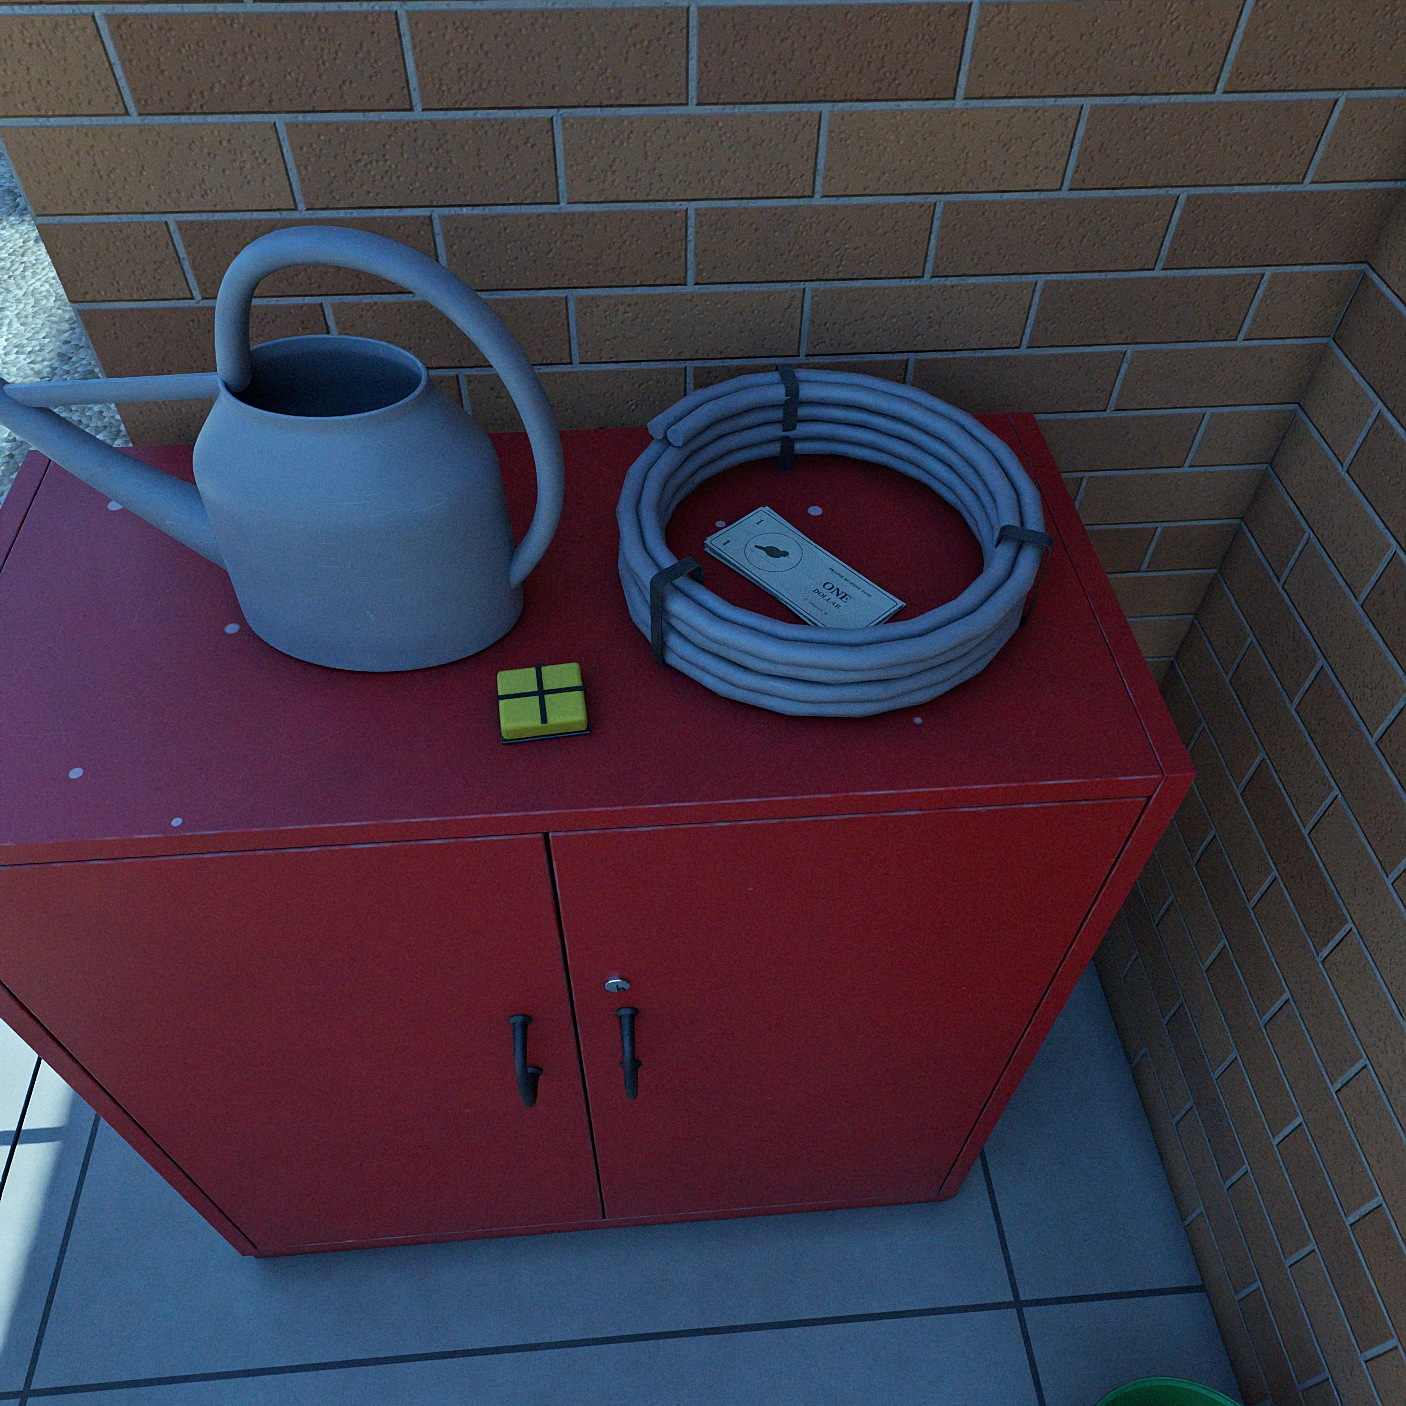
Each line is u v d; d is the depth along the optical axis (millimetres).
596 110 886
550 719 792
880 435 962
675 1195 1384
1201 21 874
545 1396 1367
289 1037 981
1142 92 910
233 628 868
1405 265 993
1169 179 967
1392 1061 1066
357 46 839
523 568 828
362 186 916
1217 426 1170
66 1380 1372
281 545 753
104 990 894
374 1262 1460
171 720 809
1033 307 1048
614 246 971
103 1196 1508
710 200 948
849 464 1008
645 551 833
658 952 921
